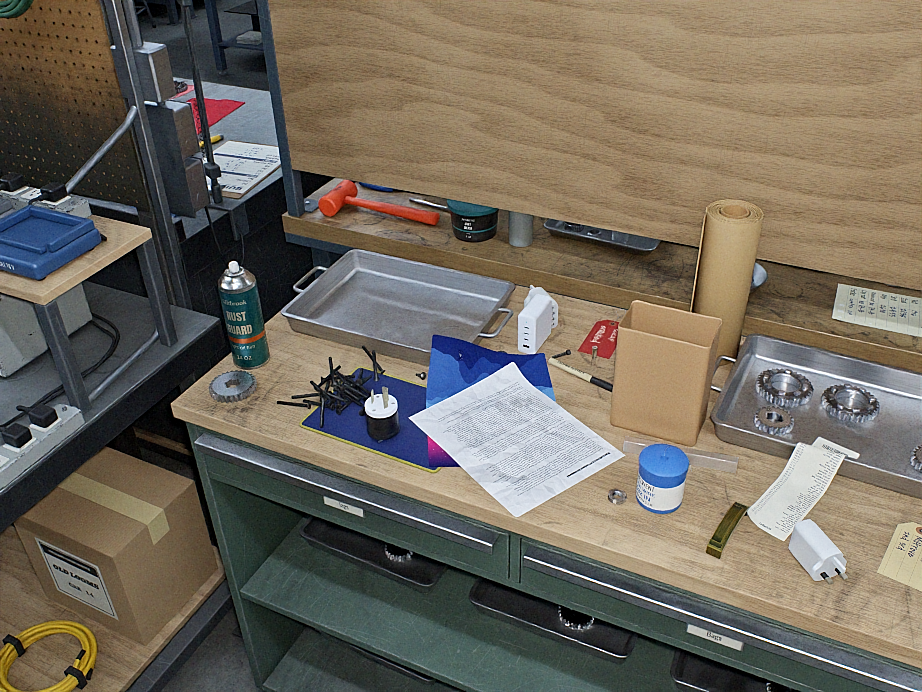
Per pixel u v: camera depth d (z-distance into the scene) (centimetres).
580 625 167.8
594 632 167.4
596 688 158.1
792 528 123.9
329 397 148.3
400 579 176.6
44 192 152.2
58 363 141.9
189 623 196.4
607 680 159.3
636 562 120.8
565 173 168.9
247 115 261.1
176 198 183.2
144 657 187.3
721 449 137.8
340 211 207.5
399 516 136.5
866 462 128.1
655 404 137.0
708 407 146.3
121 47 162.3
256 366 157.9
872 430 140.0
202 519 196.8
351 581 179.4
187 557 195.3
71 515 183.1
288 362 159.6
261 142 243.6
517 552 133.0
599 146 162.9
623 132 159.4
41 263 135.7
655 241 186.8
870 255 151.3
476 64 165.1
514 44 159.7
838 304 169.6
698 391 132.0
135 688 183.2
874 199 146.1
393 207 202.5
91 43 167.8
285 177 200.6
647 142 158.4
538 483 132.5
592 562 126.9
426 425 143.5
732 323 150.3
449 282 177.2
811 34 137.2
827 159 146.1
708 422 143.2
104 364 159.4
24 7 164.4
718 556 119.7
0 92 186.8
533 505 128.8
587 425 143.3
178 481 190.7
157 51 164.6
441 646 166.1
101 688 181.4
